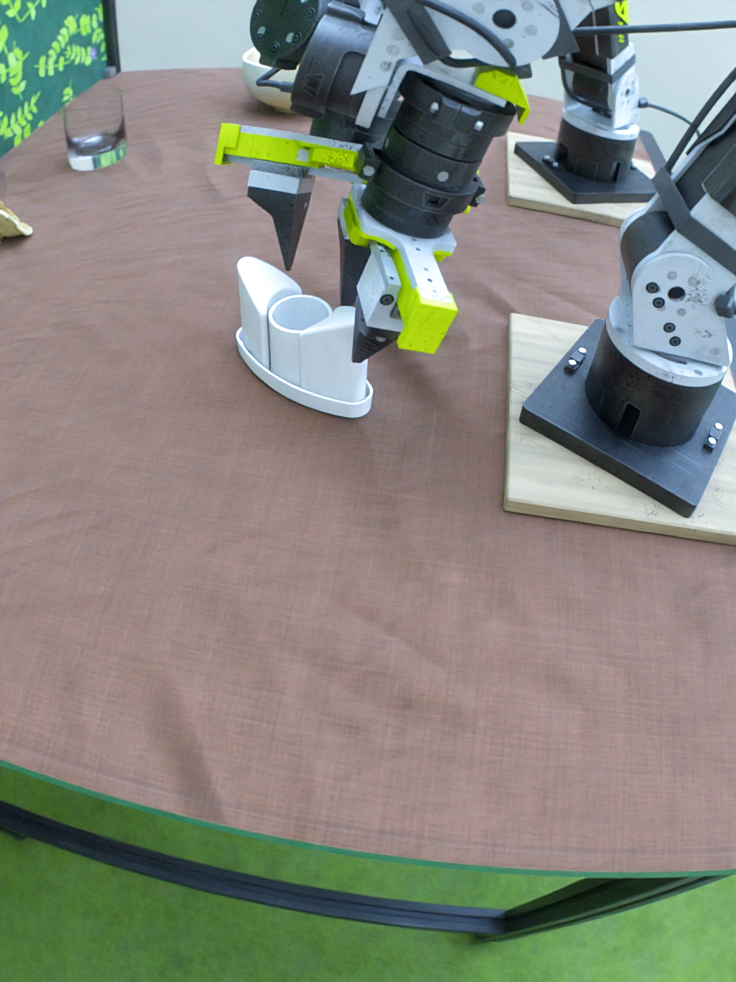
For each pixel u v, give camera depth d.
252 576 0.428
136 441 0.491
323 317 0.509
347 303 0.502
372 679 0.391
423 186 0.367
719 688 0.391
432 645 0.406
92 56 0.961
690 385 0.427
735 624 0.420
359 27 0.317
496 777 0.357
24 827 0.873
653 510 0.458
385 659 0.399
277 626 0.408
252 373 0.540
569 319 0.607
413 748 0.366
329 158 0.436
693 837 0.332
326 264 0.638
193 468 0.478
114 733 0.359
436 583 0.432
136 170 0.765
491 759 0.363
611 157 0.714
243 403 0.519
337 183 0.745
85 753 0.349
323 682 0.388
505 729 0.375
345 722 0.374
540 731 0.374
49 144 0.835
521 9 0.276
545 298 0.625
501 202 0.739
